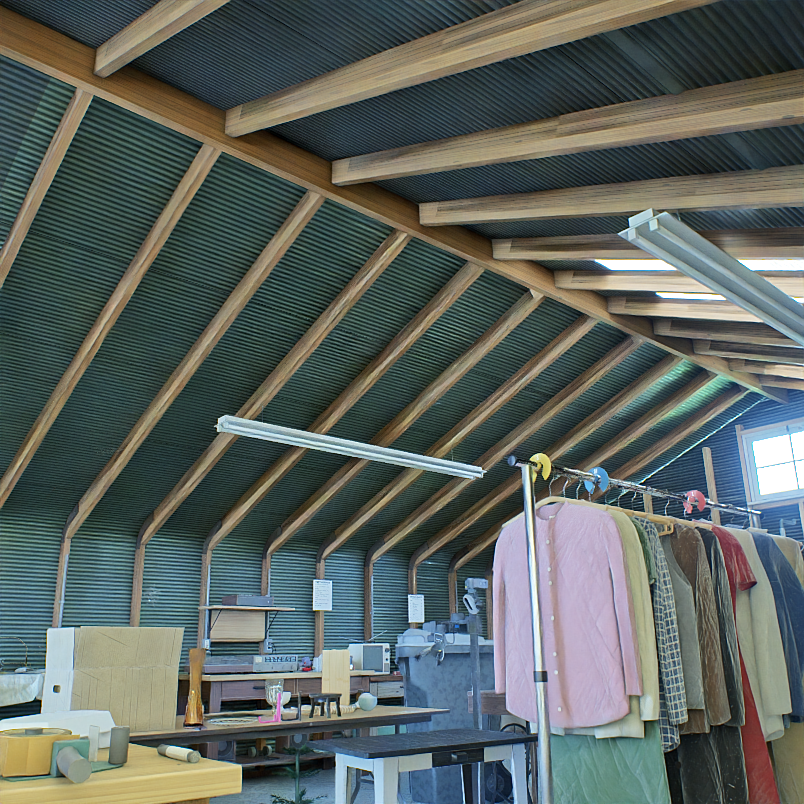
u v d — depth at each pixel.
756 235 3.391
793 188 2.672
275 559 7.202
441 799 5.158
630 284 4.591
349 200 3.931
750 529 2.960
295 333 4.940
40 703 5.567
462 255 4.492
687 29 2.048
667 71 2.283
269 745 6.704
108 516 6.089
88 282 4.144
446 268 4.820
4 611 5.562
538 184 3.547
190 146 3.649
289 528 6.854
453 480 7.141
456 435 6.349
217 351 4.871
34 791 0.924
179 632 2.966
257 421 5.605
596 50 2.264
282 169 3.672
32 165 3.503
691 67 2.235
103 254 4.019
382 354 5.300
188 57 3.031
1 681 4.582
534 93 2.649
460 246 4.460
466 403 6.169
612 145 2.578
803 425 7.147
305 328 4.928
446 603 8.537
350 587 7.709
